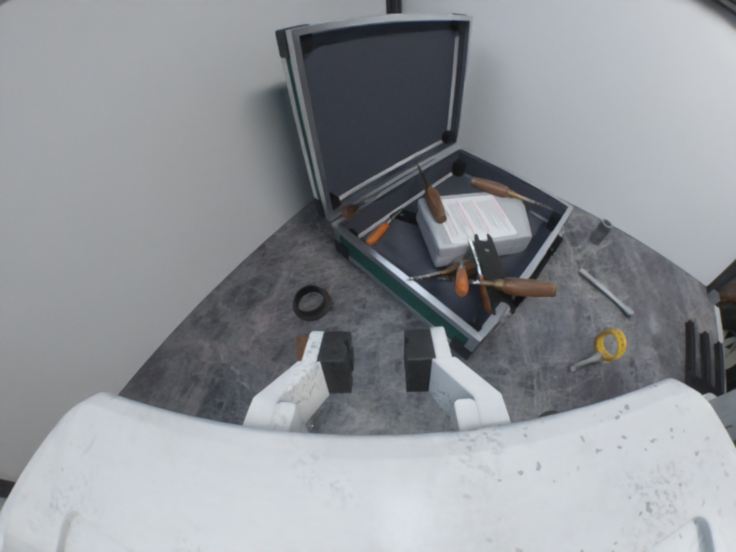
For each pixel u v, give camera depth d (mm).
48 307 231
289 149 529
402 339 442
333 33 299
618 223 553
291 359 431
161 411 57
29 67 99
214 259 497
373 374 410
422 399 381
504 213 502
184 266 441
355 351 435
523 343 418
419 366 85
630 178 461
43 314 224
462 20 396
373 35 338
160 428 51
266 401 70
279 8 326
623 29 261
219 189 438
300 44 267
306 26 247
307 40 269
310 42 273
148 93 254
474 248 454
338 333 97
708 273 401
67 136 186
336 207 504
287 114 477
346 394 393
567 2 296
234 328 469
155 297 408
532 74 463
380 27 334
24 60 89
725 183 270
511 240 472
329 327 463
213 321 480
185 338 459
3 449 139
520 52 442
